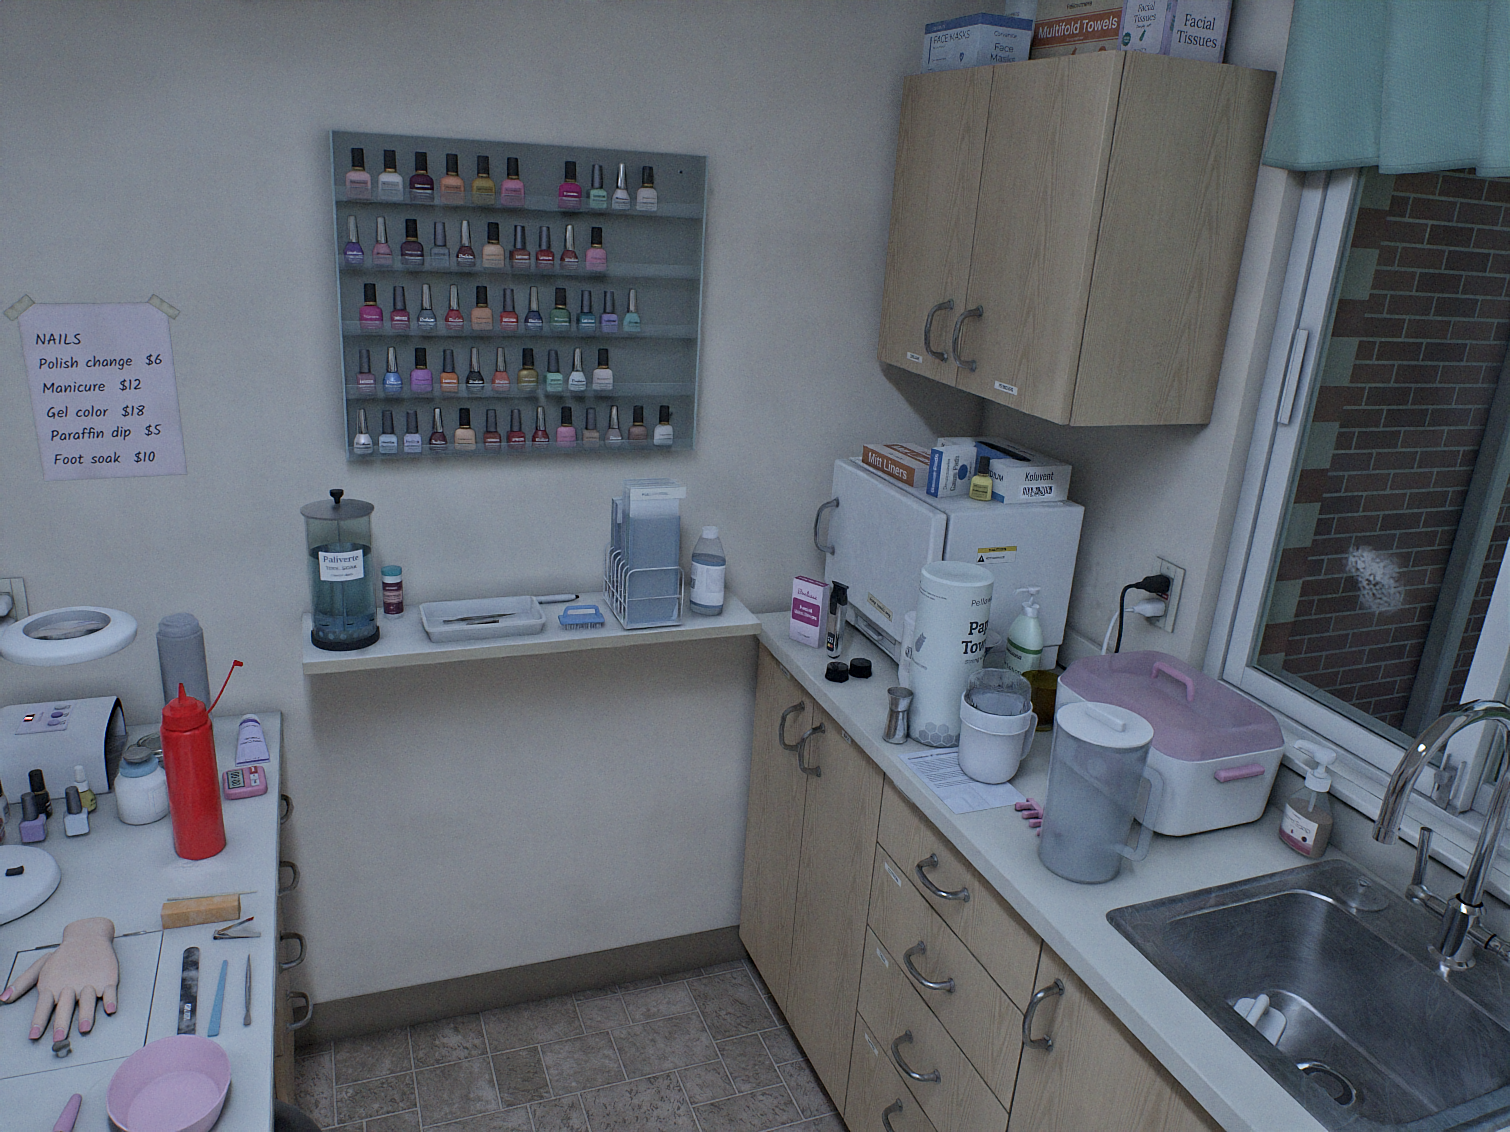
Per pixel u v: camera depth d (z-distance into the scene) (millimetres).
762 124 1974
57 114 1591
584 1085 2206
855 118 2032
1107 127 1504
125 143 1635
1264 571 1714
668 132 1919
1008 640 1916
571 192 1856
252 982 1341
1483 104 1256
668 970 2531
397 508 1964
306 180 1740
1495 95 1232
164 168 1664
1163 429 1842
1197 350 1685
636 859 2401
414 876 2219
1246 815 1573
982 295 1804
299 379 1834
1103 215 1546
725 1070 2268
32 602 1796
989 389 1803
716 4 1877
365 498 1938
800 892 2160
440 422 1908
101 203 1649
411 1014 2320
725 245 2023
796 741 2130
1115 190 1539
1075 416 1642
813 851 2087
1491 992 1261
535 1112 2133
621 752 2299
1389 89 1354
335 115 1725
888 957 1821
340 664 1793
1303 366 1619
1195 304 1655
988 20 1793
